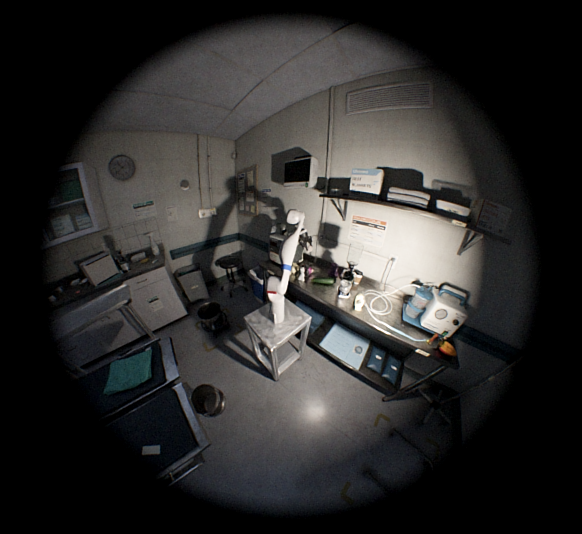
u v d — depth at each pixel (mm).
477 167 280
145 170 915
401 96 359
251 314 870
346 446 494
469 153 281
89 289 532
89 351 486
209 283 2212
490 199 284
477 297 443
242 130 1309
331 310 1440
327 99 645
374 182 635
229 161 1682
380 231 849
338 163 860
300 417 721
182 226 1561
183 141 1081
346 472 333
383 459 353
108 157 536
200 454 368
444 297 505
